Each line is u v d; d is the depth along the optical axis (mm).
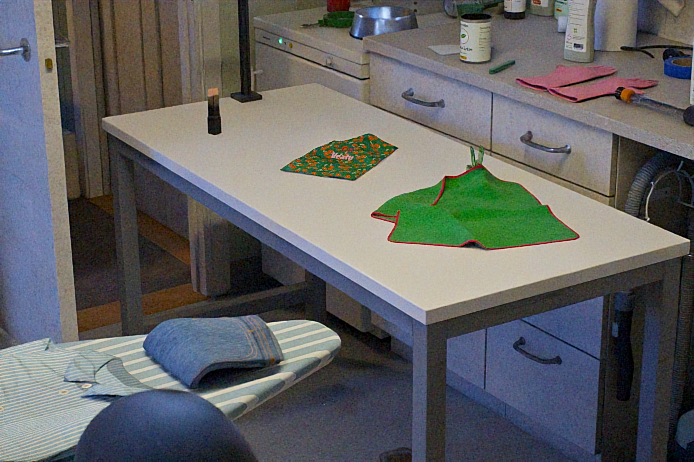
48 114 3147
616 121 3032
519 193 3012
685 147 2883
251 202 2981
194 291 4509
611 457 3377
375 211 2895
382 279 2594
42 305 3387
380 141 3312
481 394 3791
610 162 3102
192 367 1946
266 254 4444
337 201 2982
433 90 3577
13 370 1958
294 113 3585
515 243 2747
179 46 4676
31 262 3407
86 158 5283
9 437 1780
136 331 3730
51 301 3331
